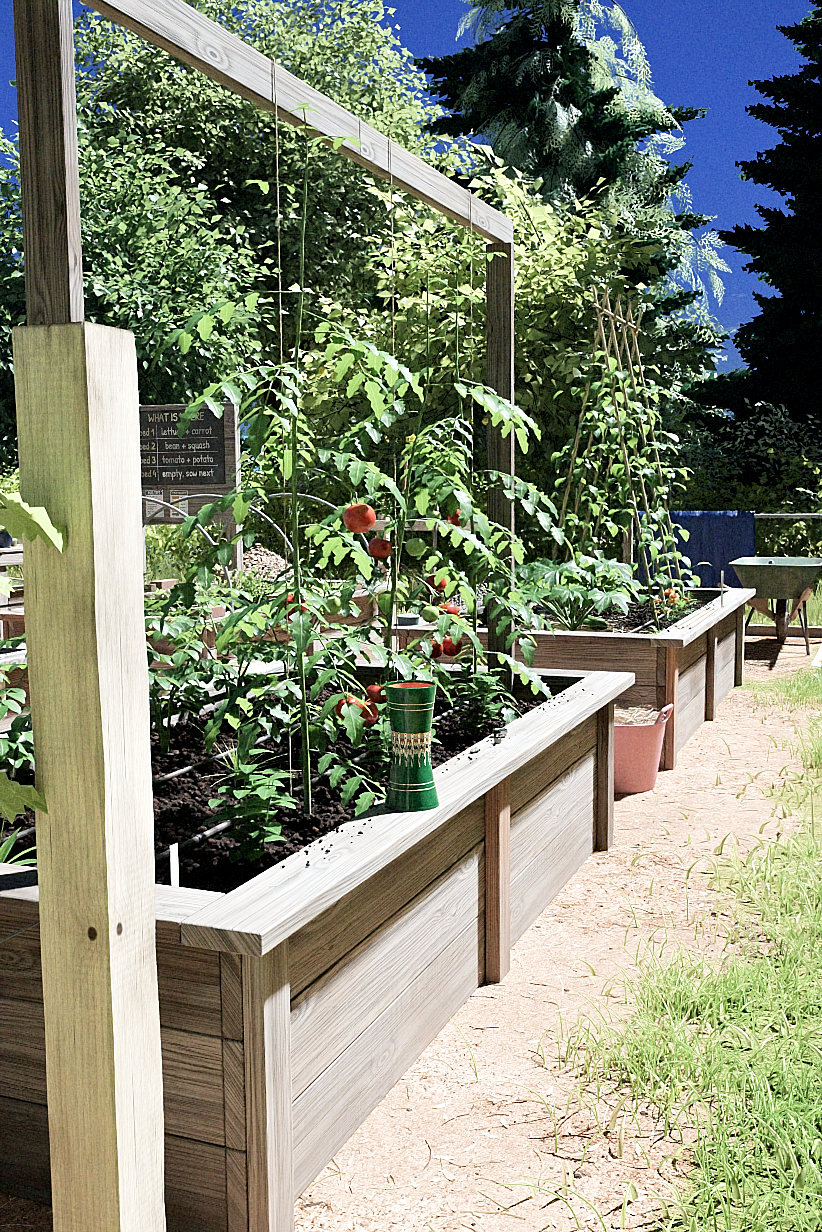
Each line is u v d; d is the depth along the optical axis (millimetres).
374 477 2514
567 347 14350
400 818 2352
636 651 5237
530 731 3178
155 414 9051
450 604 3243
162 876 2316
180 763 3237
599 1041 2614
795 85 15421
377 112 24377
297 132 23780
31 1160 2083
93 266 18012
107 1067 1252
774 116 15288
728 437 17493
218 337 18775
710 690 6301
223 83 2419
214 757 3243
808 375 15822
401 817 2359
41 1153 2073
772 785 4893
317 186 26811
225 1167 1931
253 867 2336
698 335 21829
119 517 1232
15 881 1997
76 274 1929
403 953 2506
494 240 3981
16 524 1212
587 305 14497
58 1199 1297
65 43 1887
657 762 4883
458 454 3834
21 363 1200
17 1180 2100
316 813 2760
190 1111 1943
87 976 1251
